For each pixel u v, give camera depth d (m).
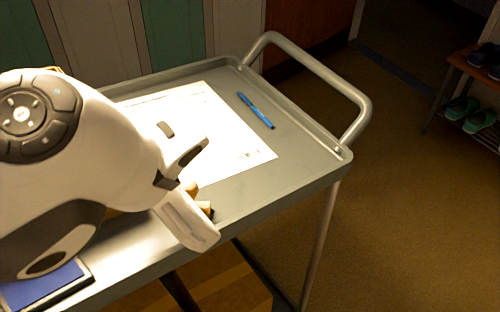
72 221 0.317
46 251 0.318
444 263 1.720
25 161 0.264
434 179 2.055
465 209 1.947
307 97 2.365
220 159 0.765
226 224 0.638
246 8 1.773
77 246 0.350
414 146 2.206
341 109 2.334
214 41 1.776
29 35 1.310
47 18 1.311
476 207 1.966
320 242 0.984
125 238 0.626
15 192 0.281
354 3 2.600
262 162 0.775
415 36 3.068
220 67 0.958
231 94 0.901
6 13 1.233
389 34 3.031
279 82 2.403
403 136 2.250
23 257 0.307
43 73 0.278
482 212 1.949
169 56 1.682
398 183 2.000
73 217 0.317
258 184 0.737
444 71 2.783
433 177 2.064
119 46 1.519
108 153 0.305
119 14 1.447
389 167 2.067
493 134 2.122
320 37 2.497
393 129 2.279
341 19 2.580
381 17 3.202
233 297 1.189
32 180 0.275
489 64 1.959
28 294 0.535
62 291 0.547
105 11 1.410
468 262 1.741
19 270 0.312
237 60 0.947
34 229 0.303
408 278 1.646
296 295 1.528
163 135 0.411
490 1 3.140
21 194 0.283
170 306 1.102
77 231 0.330
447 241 1.802
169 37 1.627
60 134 0.268
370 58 2.755
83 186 0.310
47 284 0.548
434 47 2.994
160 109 0.418
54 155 0.269
